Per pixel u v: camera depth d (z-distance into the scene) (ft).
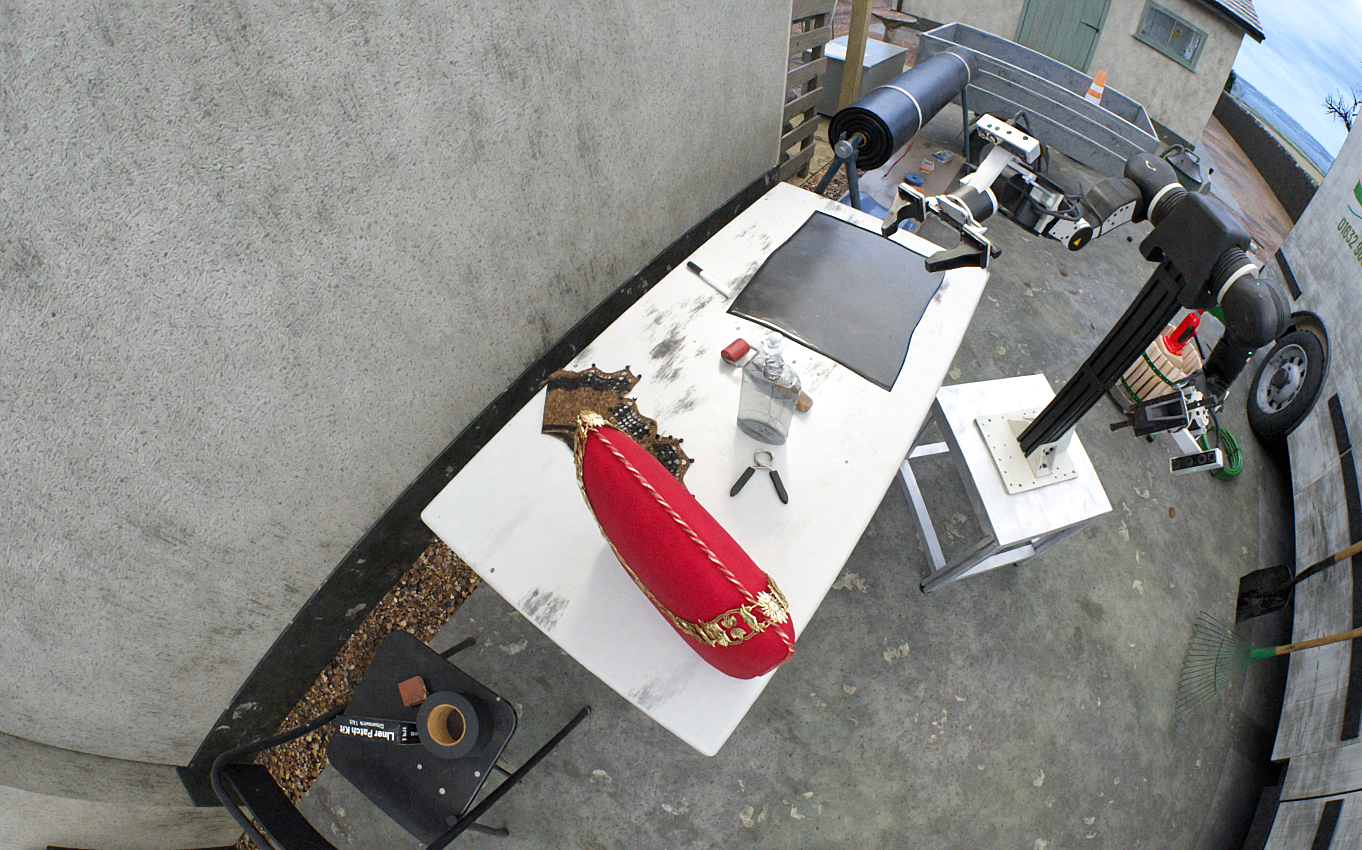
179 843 2.236
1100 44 11.303
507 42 2.641
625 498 1.420
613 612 2.263
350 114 2.138
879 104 3.914
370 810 3.523
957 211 1.774
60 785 1.094
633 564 1.627
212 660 2.897
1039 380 3.950
